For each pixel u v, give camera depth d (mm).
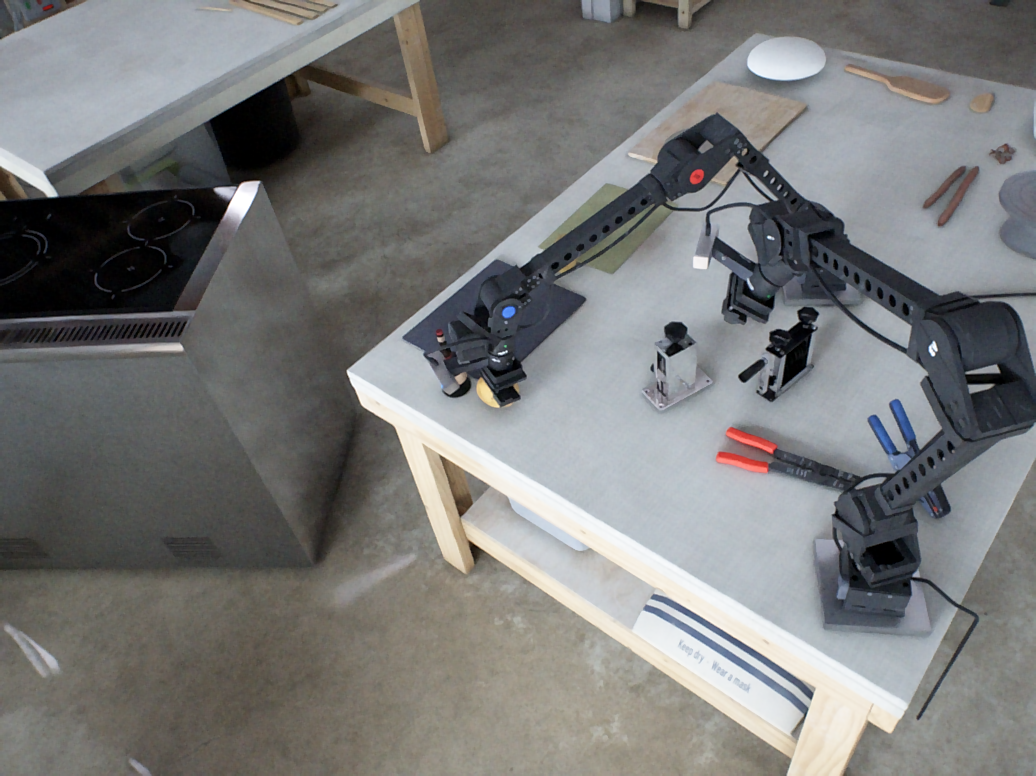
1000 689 1925
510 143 3857
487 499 2172
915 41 4062
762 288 1315
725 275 1831
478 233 3401
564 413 1609
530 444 1565
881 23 4231
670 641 1764
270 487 2106
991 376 902
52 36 3303
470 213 3506
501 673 2096
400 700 2079
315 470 2401
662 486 1464
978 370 1559
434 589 2285
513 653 2129
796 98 2306
